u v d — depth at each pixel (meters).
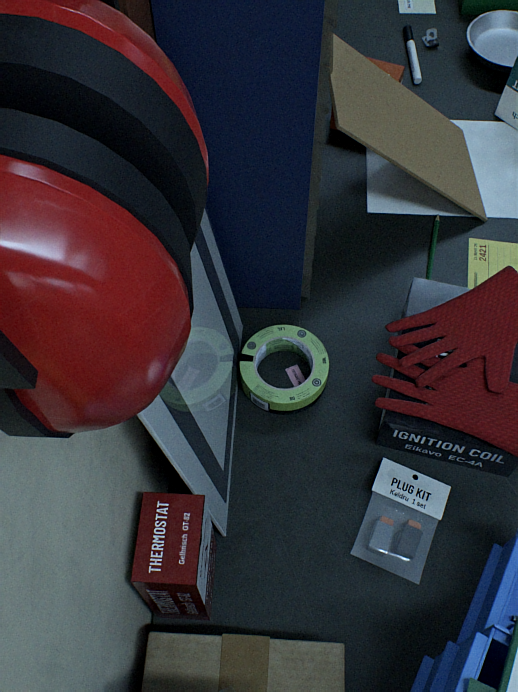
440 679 0.688
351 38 1.330
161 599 0.732
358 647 0.818
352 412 0.961
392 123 1.027
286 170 0.794
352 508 0.897
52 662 0.466
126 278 0.158
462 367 0.906
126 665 0.710
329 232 1.109
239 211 0.858
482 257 1.084
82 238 0.149
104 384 0.171
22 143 0.149
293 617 0.834
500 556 0.860
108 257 0.153
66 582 0.489
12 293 0.145
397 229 1.111
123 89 0.171
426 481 0.902
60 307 0.150
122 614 0.679
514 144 1.195
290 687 0.708
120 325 0.159
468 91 1.260
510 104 1.190
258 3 0.619
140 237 0.160
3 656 0.379
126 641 0.704
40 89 0.165
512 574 0.741
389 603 0.841
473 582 0.853
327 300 1.048
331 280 1.065
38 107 0.169
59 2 0.171
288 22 0.634
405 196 1.141
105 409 0.182
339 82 0.969
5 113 0.153
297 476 0.918
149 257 0.162
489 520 0.889
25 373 0.146
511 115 1.201
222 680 0.710
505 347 0.914
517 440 0.841
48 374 0.162
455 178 1.097
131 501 0.696
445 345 0.912
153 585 0.671
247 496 0.905
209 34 0.649
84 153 0.156
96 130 0.174
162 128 0.180
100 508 0.574
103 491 0.581
